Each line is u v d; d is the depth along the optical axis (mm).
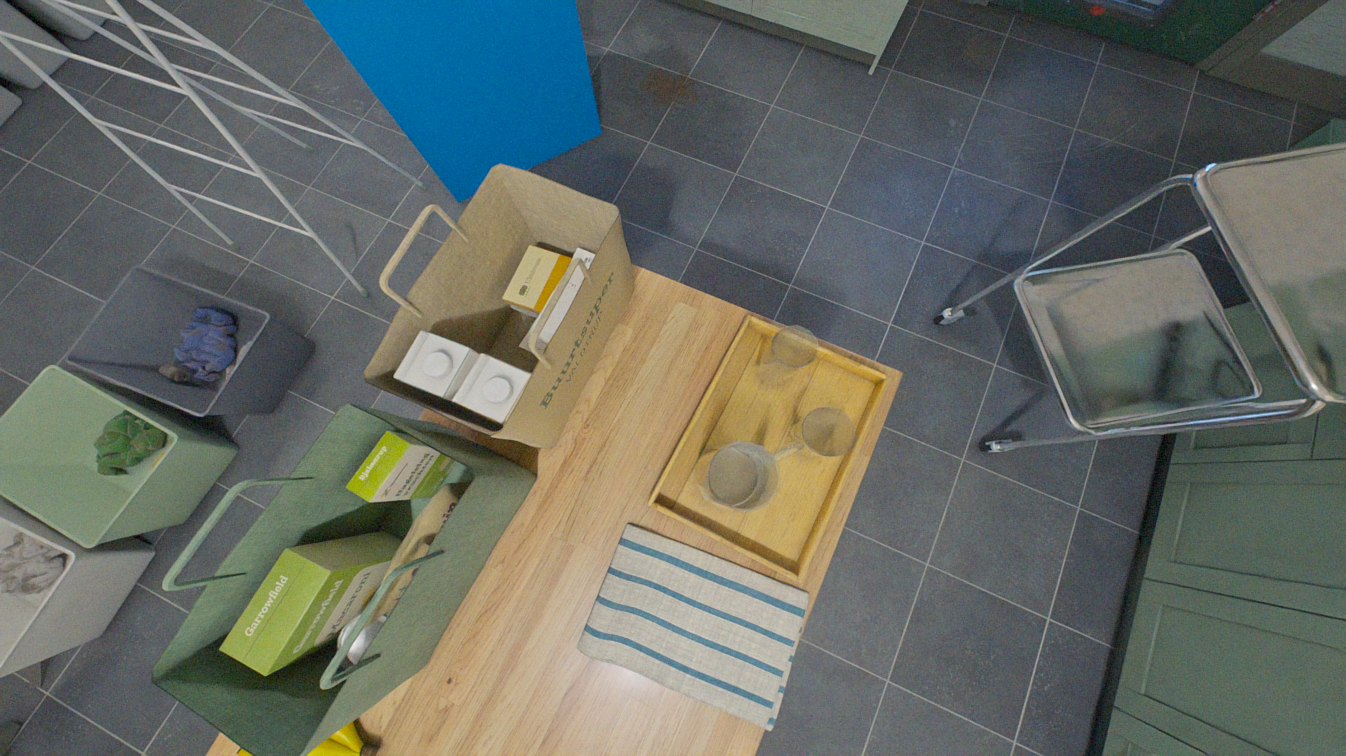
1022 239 1774
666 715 641
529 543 701
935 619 1454
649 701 645
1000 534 1512
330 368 1699
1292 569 1082
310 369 1700
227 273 1805
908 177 1852
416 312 564
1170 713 1168
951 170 1856
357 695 486
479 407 541
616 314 746
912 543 1511
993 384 1636
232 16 2134
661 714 641
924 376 1648
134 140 1971
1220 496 1291
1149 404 1159
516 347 776
